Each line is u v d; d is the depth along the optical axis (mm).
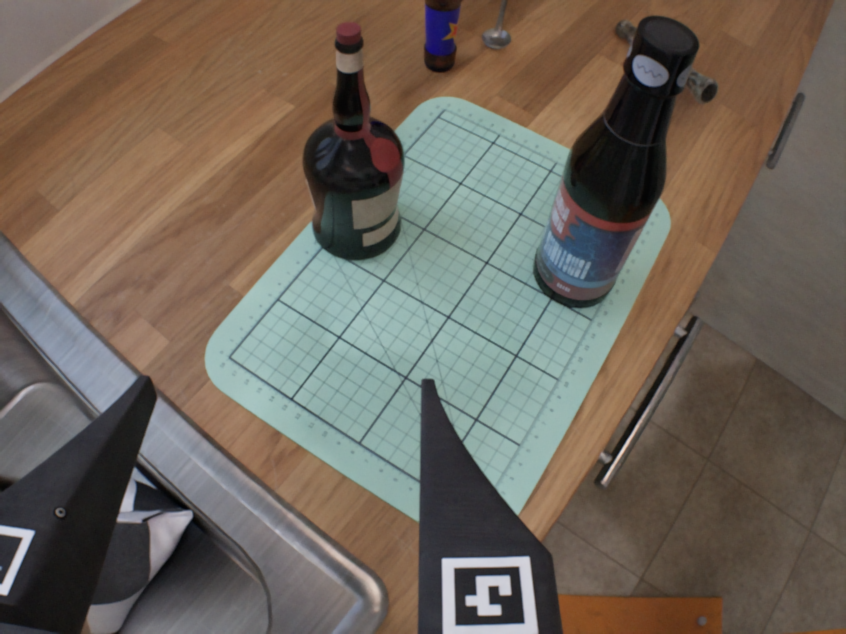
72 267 430
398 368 397
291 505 356
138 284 424
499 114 509
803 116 923
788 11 625
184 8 578
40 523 130
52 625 122
